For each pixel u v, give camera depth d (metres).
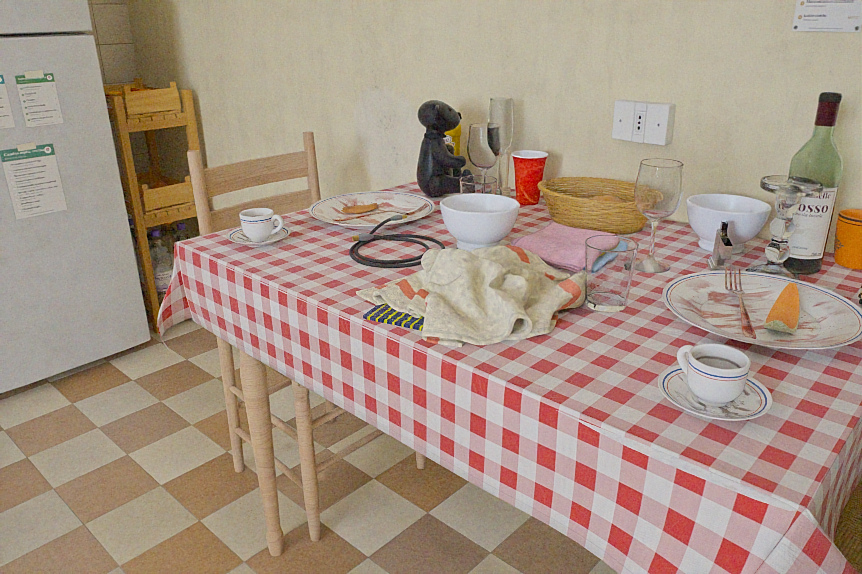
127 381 2.282
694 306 0.947
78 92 2.069
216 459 1.880
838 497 0.728
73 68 2.042
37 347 2.168
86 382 2.277
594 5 1.368
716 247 1.097
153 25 2.600
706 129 1.287
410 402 0.907
